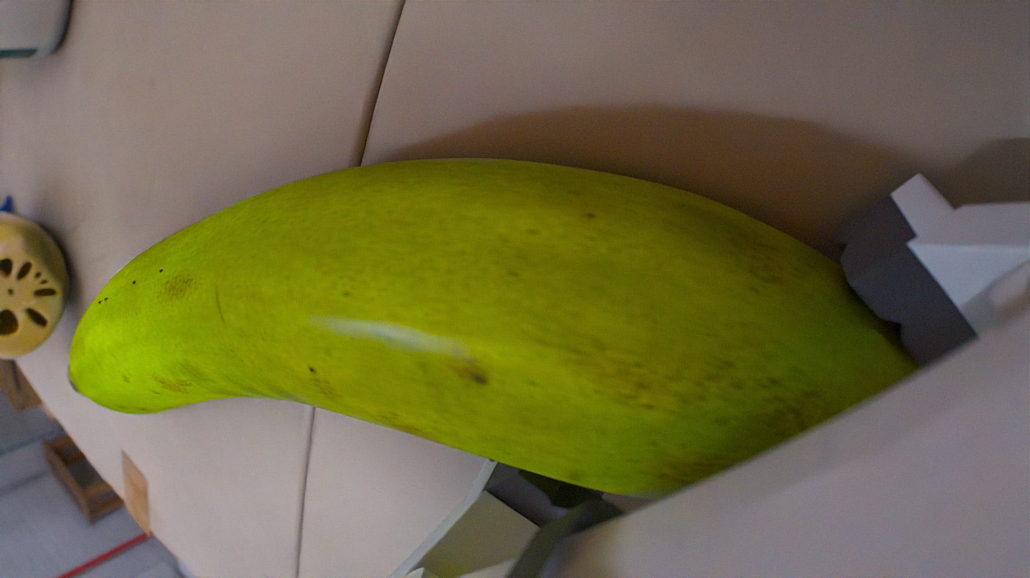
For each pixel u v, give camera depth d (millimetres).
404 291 71
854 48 80
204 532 233
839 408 61
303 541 189
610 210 69
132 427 240
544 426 67
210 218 109
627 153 102
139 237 190
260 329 86
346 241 77
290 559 198
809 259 70
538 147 110
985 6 69
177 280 102
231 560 227
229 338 93
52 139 217
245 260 88
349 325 74
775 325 62
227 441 194
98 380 141
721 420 61
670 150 99
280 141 142
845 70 82
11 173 259
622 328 62
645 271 64
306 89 133
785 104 88
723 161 95
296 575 203
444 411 73
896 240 60
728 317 62
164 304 104
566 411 65
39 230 213
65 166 214
